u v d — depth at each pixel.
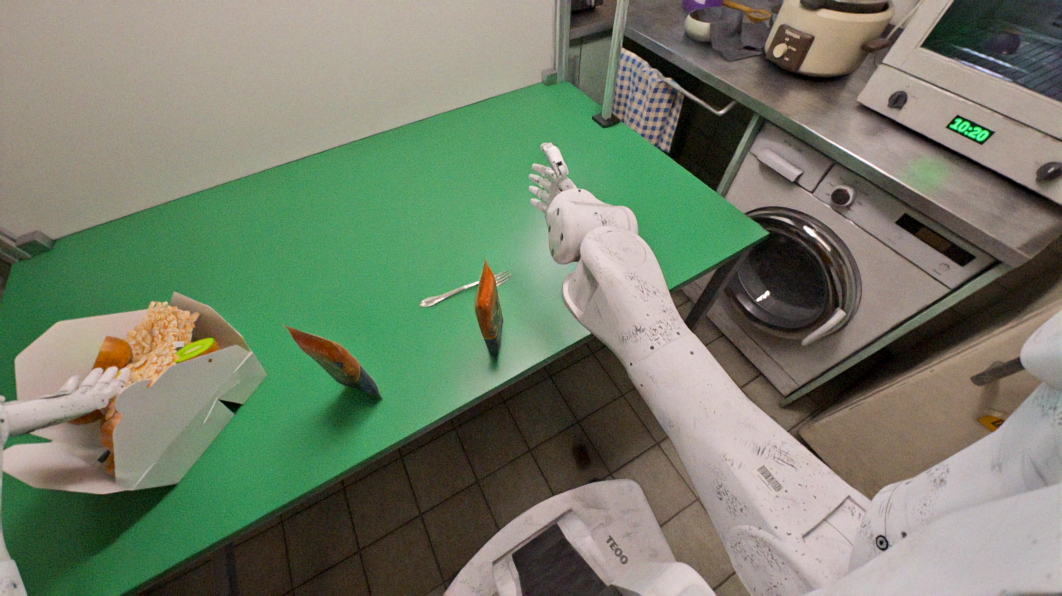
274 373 0.655
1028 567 0.055
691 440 0.320
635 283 0.373
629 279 0.373
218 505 0.539
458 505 1.193
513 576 0.681
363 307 0.732
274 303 0.741
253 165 0.965
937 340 1.112
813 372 1.200
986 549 0.067
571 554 0.604
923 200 0.731
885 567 0.088
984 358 0.723
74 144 0.762
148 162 0.848
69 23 0.649
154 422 0.486
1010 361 0.649
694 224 0.843
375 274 0.778
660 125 1.230
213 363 0.540
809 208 0.993
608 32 1.298
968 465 0.175
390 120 1.065
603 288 0.377
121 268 0.801
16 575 0.238
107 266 0.806
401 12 0.895
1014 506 0.073
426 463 1.267
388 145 1.039
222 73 0.806
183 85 0.787
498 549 0.858
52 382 0.505
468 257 0.800
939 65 0.753
